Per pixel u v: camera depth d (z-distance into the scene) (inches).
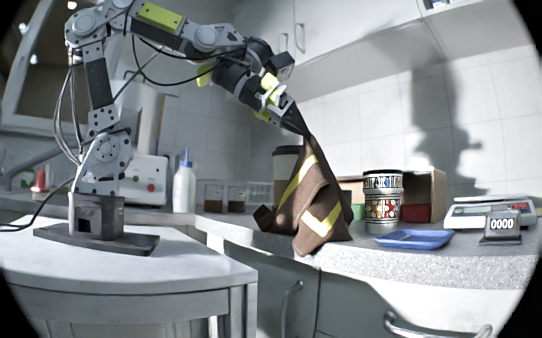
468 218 13.52
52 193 13.31
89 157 12.48
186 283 9.57
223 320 11.25
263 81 16.64
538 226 9.49
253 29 47.62
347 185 37.27
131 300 8.09
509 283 6.02
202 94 57.91
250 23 48.94
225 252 26.04
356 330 13.18
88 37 12.81
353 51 31.12
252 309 11.30
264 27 44.62
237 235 21.83
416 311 10.56
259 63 19.50
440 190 23.03
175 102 53.48
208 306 10.06
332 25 31.66
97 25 12.91
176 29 16.10
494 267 6.87
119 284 7.87
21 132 30.32
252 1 49.84
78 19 12.02
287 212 17.11
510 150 21.21
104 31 13.62
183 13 55.39
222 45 17.68
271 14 43.41
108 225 12.41
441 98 29.96
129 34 46.58
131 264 10.20
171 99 52.90
